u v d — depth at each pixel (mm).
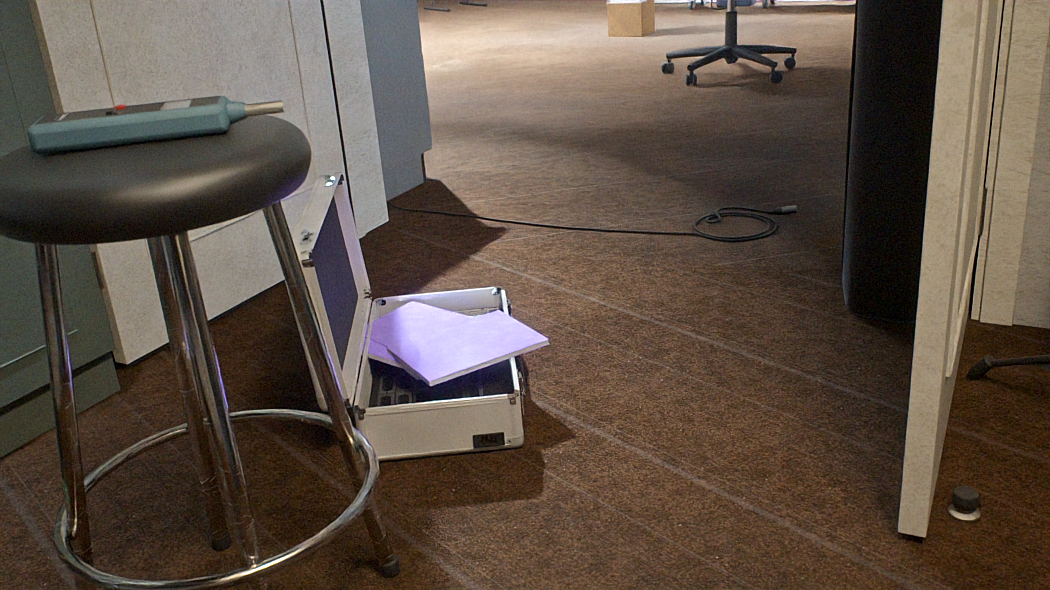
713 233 2448
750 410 1635
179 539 1412
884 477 1429
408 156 2980
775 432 1565
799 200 2641
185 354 1226
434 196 2922
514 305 2117
